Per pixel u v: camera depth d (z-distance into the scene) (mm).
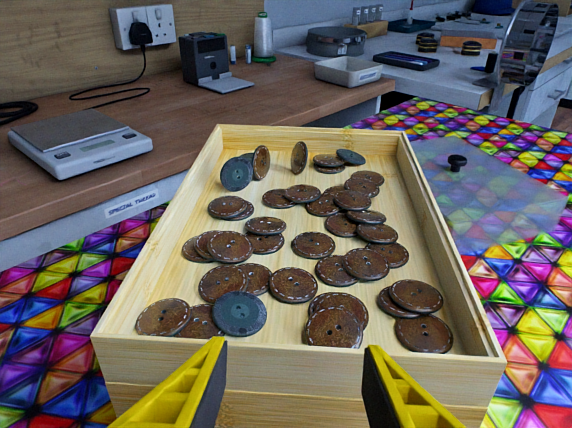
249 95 955
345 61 1135
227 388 190
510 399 322
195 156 696
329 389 186
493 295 419
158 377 189
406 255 261
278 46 1392
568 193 599
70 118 716
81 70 964
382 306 222
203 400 105
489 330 184
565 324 388
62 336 368
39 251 573
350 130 385
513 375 341
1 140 718
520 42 904
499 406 317
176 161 672
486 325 186
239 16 1229
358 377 180
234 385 189
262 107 885
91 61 972
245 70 1147
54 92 939
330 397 188
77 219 597
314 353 174
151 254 230
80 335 369
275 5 1365
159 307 218
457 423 99
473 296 202
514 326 385
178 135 748
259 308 219
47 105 876
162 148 699
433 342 202
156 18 1010
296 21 1460
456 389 180
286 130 389
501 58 942
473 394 181
